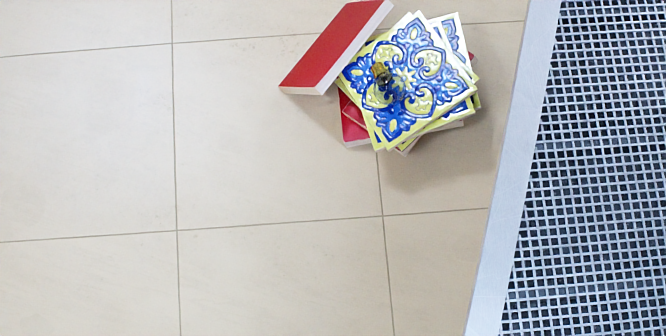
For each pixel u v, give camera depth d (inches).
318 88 55.72
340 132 58.89
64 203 57.25
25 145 58.41
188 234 56.73
